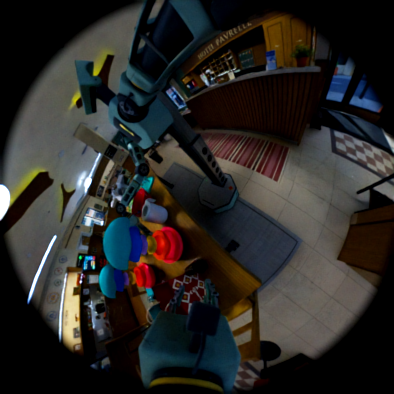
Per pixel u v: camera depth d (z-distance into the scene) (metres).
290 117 0.581
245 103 0.883
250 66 0.802
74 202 1.823
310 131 0.689
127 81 0.062
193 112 1.795
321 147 0.550
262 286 0.535
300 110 0.411
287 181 0.837
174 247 0.471
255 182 1.099
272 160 1.037
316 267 0.289
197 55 0.942
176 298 0.100
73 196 1.635
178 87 2.573
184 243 0.473
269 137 1.174
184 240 0.481
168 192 0.726
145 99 0.113
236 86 0.684
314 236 0.437
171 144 3.215
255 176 1.125
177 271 0.414
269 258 0.656
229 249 0.646
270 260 0.639
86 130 0.829
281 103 0.521
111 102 0.121
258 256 0.736
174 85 2.494
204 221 1.281
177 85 2.441
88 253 0.935
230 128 1.732
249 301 0.306
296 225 0.619
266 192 0.970
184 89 2.737
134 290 0.490
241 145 1.441
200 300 0.207
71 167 1.040
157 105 0.241
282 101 0.494
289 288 0.361
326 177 0.478
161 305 0.183
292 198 0.743
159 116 0.274
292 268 0.455
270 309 0.332
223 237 1.053
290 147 0.902
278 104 0.561
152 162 3.574
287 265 0.505
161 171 2.630
